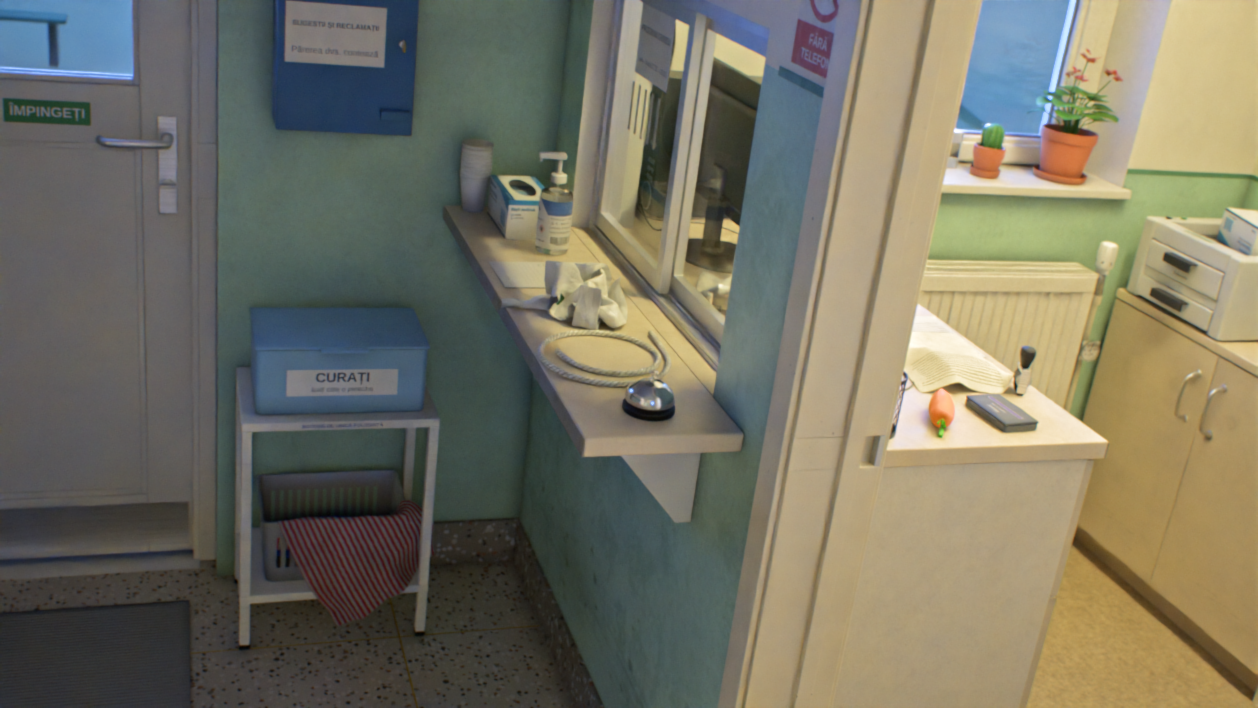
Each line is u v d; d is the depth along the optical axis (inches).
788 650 78.70
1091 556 150.30
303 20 102.70
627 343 90.44
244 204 112.34
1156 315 137.64
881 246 69.63
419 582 117.96
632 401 79.06
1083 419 149.07
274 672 112.71
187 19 109.27
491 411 127.40
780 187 74.16
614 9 107.85
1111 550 144.71
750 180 78.08
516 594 128.51
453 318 122.39
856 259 69.46
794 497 74.35
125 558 125.69
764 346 76.36
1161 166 140.85
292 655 115.21
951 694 89.54
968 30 66.23
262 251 114.39
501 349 125.15
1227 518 128.55
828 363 71.50
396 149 114.54
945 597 85.83
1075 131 138.28
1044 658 129.39
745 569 78.02
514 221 108.53
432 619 122.86
